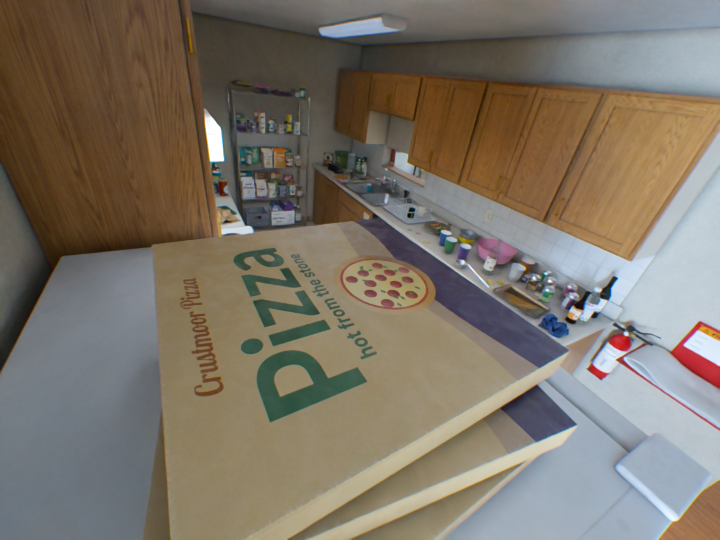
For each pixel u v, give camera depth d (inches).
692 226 63.47
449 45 110.80
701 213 62.05
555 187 74.03
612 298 77.89
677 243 65.89
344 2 76.57
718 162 57.79
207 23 127.80
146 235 25.96
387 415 9.30
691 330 65.84
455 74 110.46
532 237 94.14
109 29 18.96
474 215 112.34
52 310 18.35
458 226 119.33
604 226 66.61
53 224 22.70
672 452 14.61
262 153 151.06
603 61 72.28
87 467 11.72
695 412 57.19
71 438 12.52
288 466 7.77
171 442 7.93
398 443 8.61
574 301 76.82
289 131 151.56
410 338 12.29
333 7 83.55
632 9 53.48
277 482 7.44
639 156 59.65
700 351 65.08
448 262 94.46
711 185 60.25
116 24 18.98
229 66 138.56
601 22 63.51
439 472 9.74
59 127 20.19
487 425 11.35
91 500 10.88
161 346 10.51
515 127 80.85
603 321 77.12
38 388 14.14
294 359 10.71
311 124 167.90
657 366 64.70
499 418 11.66
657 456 14.35
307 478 7.59
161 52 20.57
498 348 12.39
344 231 20.25
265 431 8.46
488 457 10.33
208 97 140.95
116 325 17.94
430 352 11.76
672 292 67.81
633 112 59.41
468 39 102.96
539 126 75.42
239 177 150.57
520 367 11.64
